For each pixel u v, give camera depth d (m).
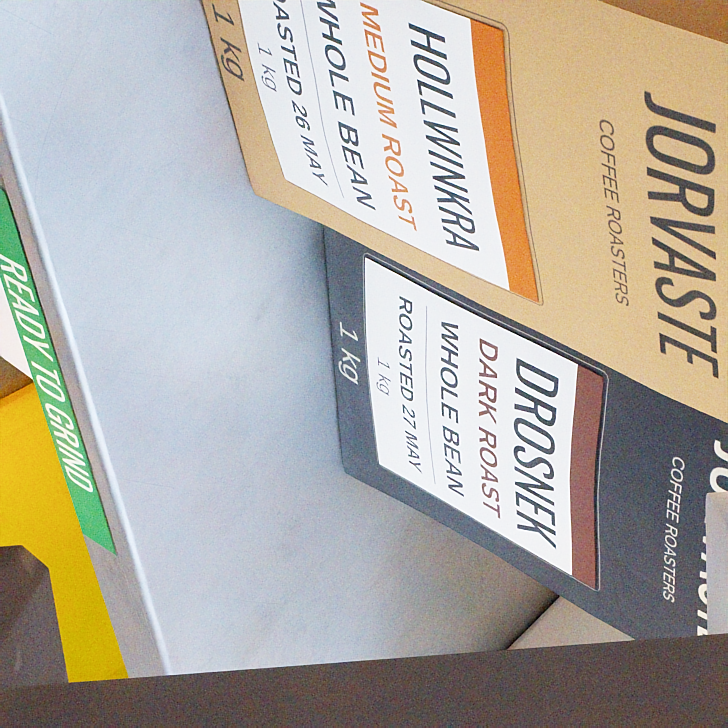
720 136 0.493
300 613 0.828
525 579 0.969
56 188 0.609
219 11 0.611
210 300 0.690
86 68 0.596
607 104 0.511
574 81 0.514
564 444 0.680
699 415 0.629
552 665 0.088
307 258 0.720
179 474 0.722
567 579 0.730
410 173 0.591
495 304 0.618
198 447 0.723
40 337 0.661
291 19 0.582
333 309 0.739
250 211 0.684
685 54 0.484
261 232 0.694
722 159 0.498
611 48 0.498
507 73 0.529
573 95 0.517
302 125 0.615
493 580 0.945
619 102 0.507
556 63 0.514
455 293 0.681
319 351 0.752
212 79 0.639
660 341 0.567
